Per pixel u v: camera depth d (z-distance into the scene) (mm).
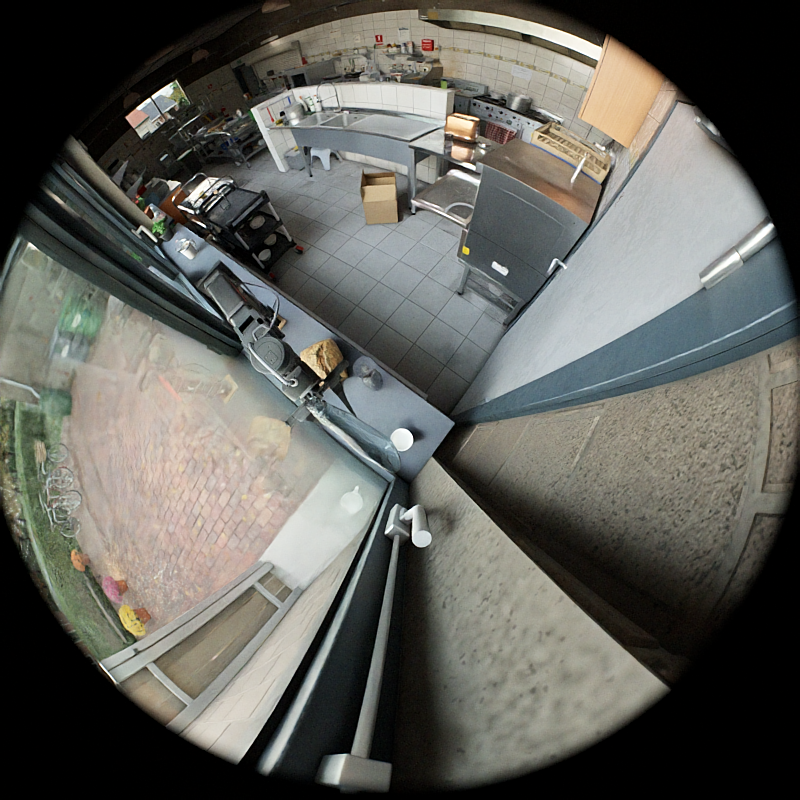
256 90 3009
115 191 524
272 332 410
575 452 232
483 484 433
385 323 2029
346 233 2257
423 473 691
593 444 208
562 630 51
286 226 2355
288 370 433
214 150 2996
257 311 442
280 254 2035
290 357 417
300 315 907
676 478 85
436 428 799
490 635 79
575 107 1222
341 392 466
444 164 1945
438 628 114
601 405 232
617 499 132
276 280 2179
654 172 205
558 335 511
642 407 158
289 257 2247
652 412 141
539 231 971
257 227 1787
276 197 2509
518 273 1342
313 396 447
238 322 428
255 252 2097
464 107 1902
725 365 68
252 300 647
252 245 1753
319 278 2162
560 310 616
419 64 1649
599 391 235
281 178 2616
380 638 105
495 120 1904
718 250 65
